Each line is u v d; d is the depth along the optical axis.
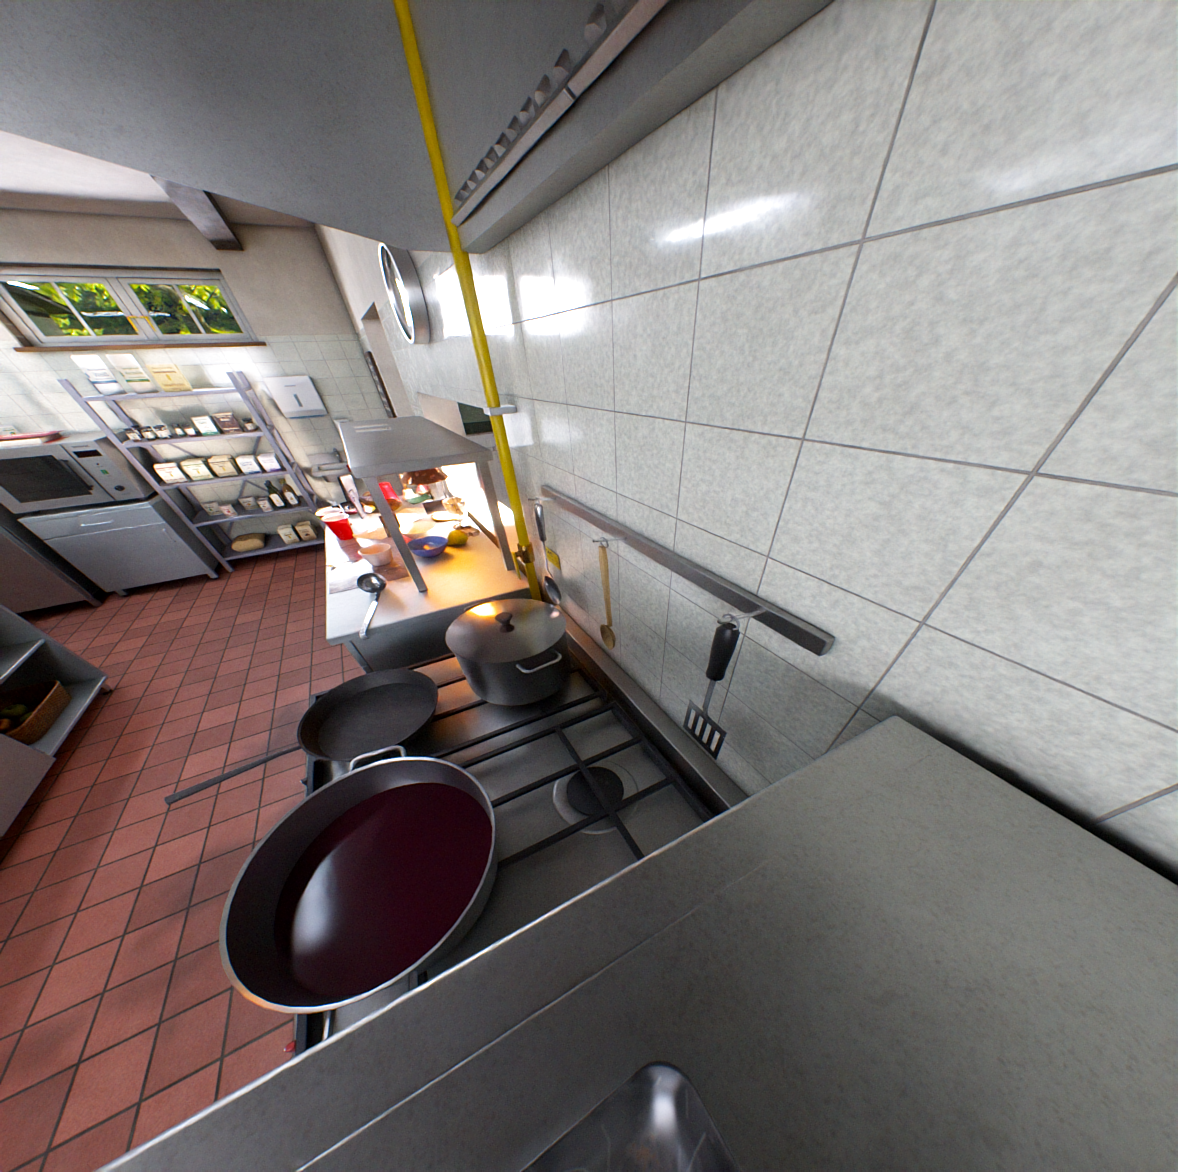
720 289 0.348
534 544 1.183
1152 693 0.223
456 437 1.295
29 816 1.524
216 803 1.540
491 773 0.813
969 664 0.298
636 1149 0.157
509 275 0.659
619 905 0.231
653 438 0.509
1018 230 0.199
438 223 0.657
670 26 0.258
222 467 2.931
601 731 0.893
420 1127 0.166
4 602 2.601
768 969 0.204
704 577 0.511
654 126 0.333
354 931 0.528
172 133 0.504
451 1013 0.195
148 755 1.748
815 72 0.239
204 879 1.310
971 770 0.294
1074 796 0.274
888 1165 0.154
